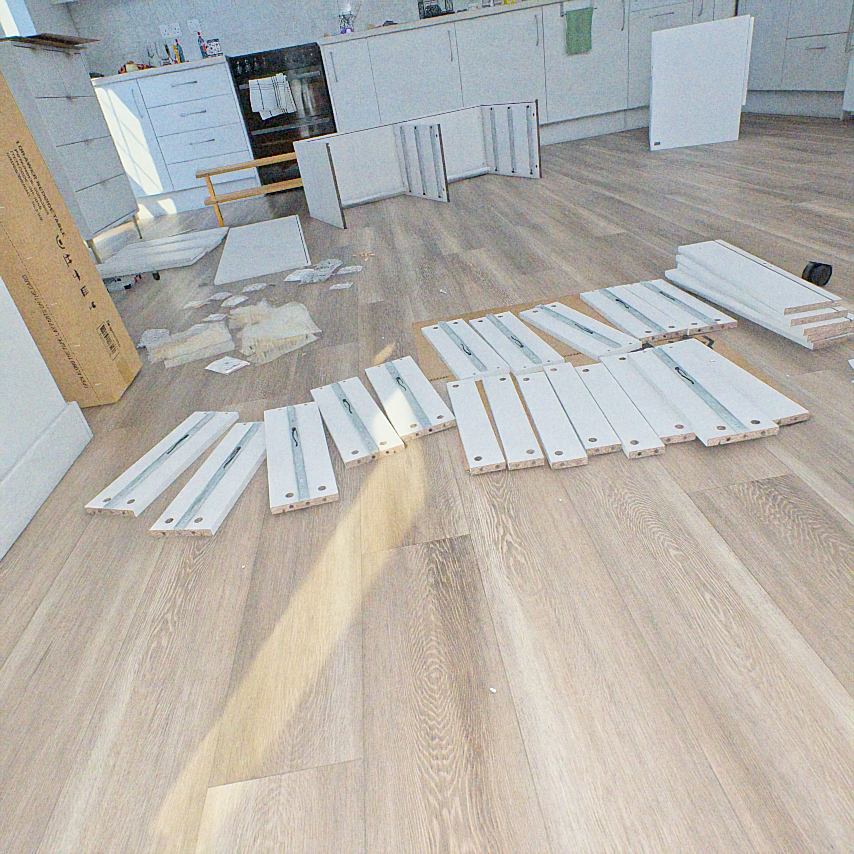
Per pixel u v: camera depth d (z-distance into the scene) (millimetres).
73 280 1457
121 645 830
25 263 1351
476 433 1124
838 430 994
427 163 3269
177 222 4112
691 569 789
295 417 1276
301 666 752
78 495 1195
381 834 570
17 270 1359
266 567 923
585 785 579
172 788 642
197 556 972
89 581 960
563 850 535
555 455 1023
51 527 1111
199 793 632
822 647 665
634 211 2438
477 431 1129
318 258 2588
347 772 627
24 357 1237
